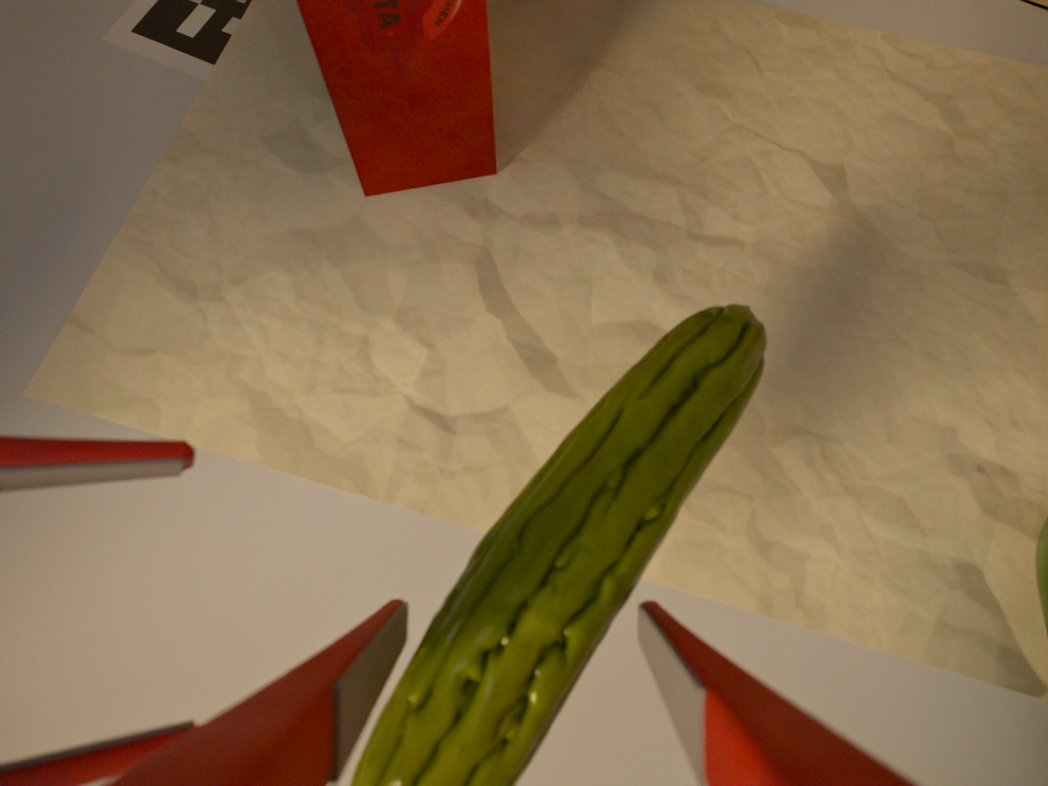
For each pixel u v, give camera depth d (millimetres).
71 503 275
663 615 157
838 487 279
